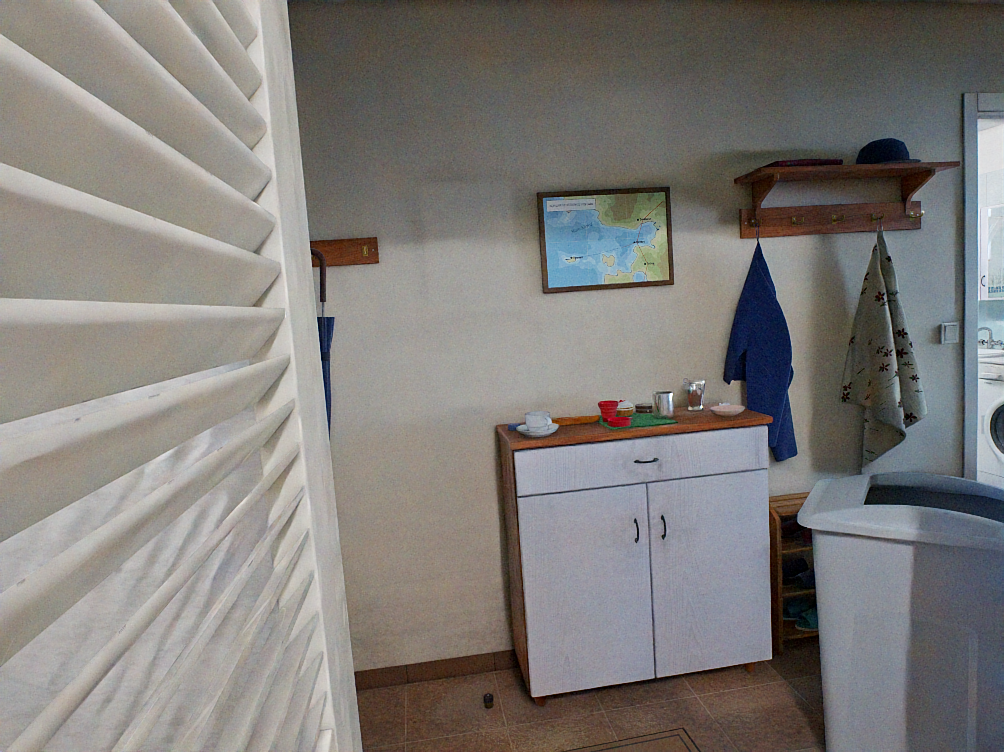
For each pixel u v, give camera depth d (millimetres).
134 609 542
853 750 1793
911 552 1628
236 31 393
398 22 2177
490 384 2341
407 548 2354
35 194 156
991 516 1823
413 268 2262
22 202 152
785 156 2421
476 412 2343
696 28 2326
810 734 1958
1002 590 1531
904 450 2614
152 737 554
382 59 2181
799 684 2214
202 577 547
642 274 2369
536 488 2057
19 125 165
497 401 2350
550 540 2081
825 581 1767
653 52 2311
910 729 1696
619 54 2295
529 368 2356
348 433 2284
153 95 247
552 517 2074
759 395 2391
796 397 2521
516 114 2263
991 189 4457
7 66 149
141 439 225
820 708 2076
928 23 2454
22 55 154
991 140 4420
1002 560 1522
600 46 2282
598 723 2092
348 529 2316
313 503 464
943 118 2501
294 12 2126
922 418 2392
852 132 2451
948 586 1592
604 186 2332
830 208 2445
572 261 2327
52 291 194
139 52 225
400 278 2259
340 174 2197
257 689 319
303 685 438
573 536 2091
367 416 2288
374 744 2064
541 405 2375
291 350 440
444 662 2413
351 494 2306
